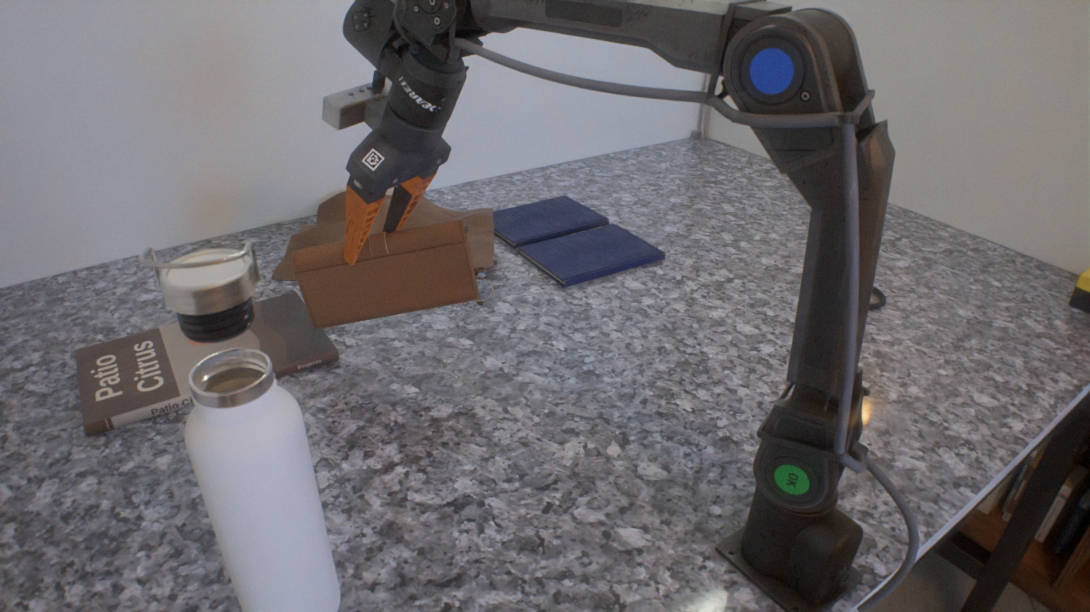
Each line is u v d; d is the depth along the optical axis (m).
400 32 0.557
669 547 0.594
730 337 0.893
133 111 0.975
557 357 0.845
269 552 0.442
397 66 0.585
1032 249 1.134
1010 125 1.110
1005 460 0.691
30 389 0.756
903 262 1.104
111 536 0.580
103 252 1.030
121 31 0.922
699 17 0.421
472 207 1.257
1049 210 1.093
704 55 0.429
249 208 1.140
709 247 1.132
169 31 0.959
